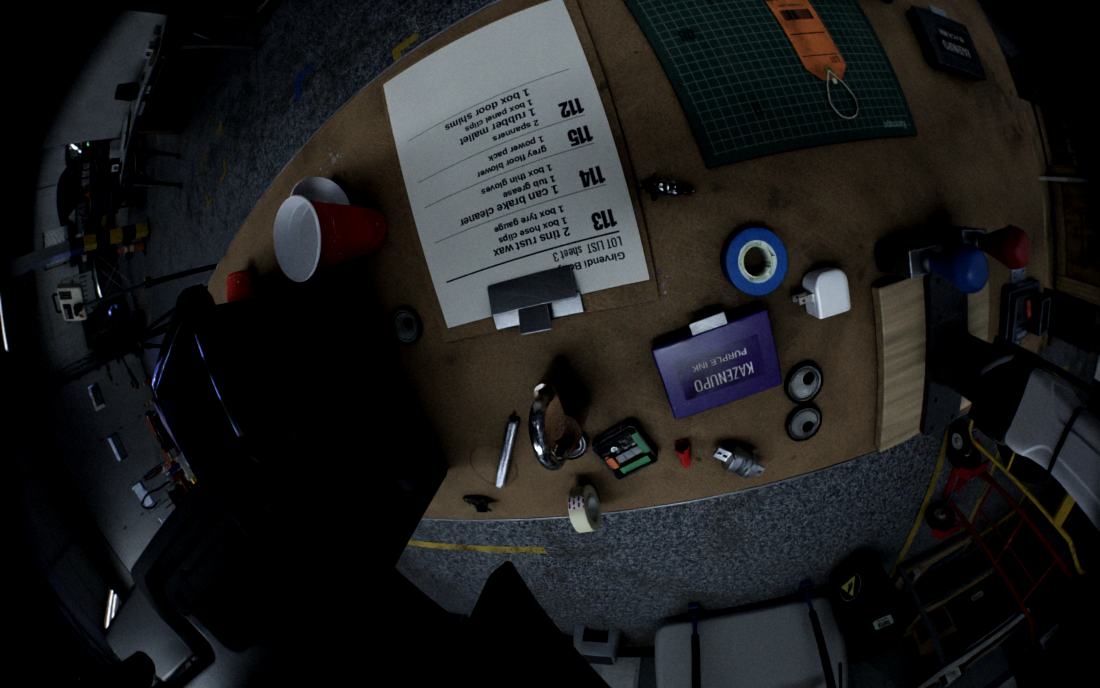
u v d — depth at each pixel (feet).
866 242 0.668
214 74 2.897
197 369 0.953
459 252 0.968
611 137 0.746
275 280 1.233
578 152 0.781
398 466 0.303
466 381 1.164
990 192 0.377
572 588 5.554
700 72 0.611
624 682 5.428
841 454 0.929
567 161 0.797
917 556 3.576
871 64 0.411
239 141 3.514
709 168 0.725
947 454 2.799
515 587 0.346
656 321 0.932
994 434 0.323
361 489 0.177
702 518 4.211
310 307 0.807
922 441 2.902
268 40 2.559
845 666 2.665
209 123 3.452
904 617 3.315
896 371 0.725
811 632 3.590
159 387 0.806
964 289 0.362
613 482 1.189
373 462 0.236
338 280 1.136
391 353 1.162
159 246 5.648
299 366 0.717
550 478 1.249
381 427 1.021
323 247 0.713
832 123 0.557
